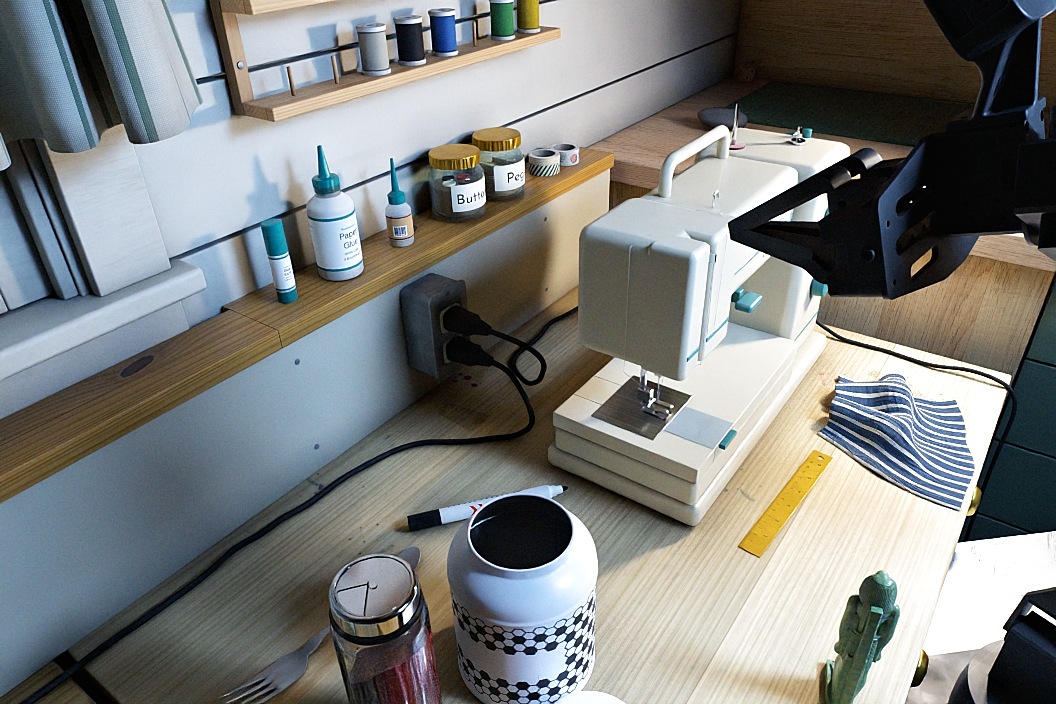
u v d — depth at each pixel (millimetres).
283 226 762
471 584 509
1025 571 815
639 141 1201
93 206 591
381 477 784
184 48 626
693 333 621
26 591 572
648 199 688
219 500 698
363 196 838
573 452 752
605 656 597
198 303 710
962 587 800
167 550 667
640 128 1262
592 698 548
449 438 835
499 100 979
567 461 763
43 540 571
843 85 1453
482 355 817
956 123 314
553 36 936
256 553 700
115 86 482
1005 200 313
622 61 1199
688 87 1422
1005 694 608
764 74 1530
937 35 1327
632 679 580
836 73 1451
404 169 878
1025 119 297
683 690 571
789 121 1261
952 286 950
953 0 291
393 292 806
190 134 653
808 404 869
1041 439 976
